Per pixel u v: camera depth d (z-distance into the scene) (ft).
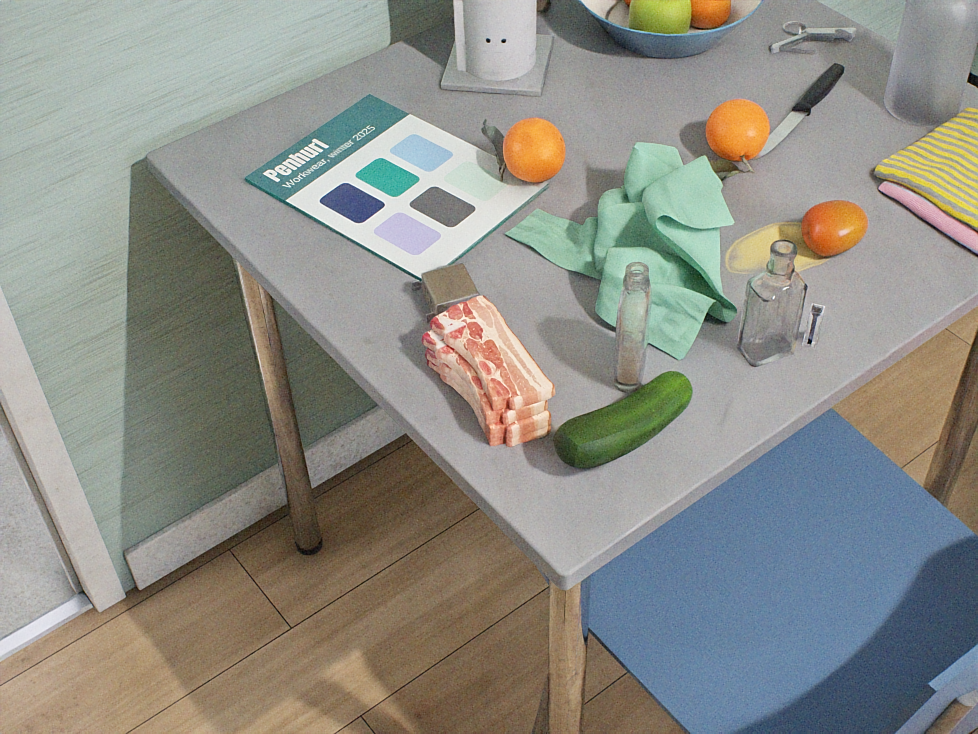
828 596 4.638
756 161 4.787
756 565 4.719
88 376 5.512
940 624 4.532
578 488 3.780
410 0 5.435
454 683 6.084
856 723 4.288
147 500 6.188
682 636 4.503
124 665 6.193
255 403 6.274
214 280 5.648
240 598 6.432
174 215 5.305
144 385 5.745
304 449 6.689
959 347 7.466
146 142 5.015
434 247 4.480
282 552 6.614
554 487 3.785
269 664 6.177
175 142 4.954
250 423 6.335
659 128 4.938
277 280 4.416
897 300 4.275
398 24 5.469
